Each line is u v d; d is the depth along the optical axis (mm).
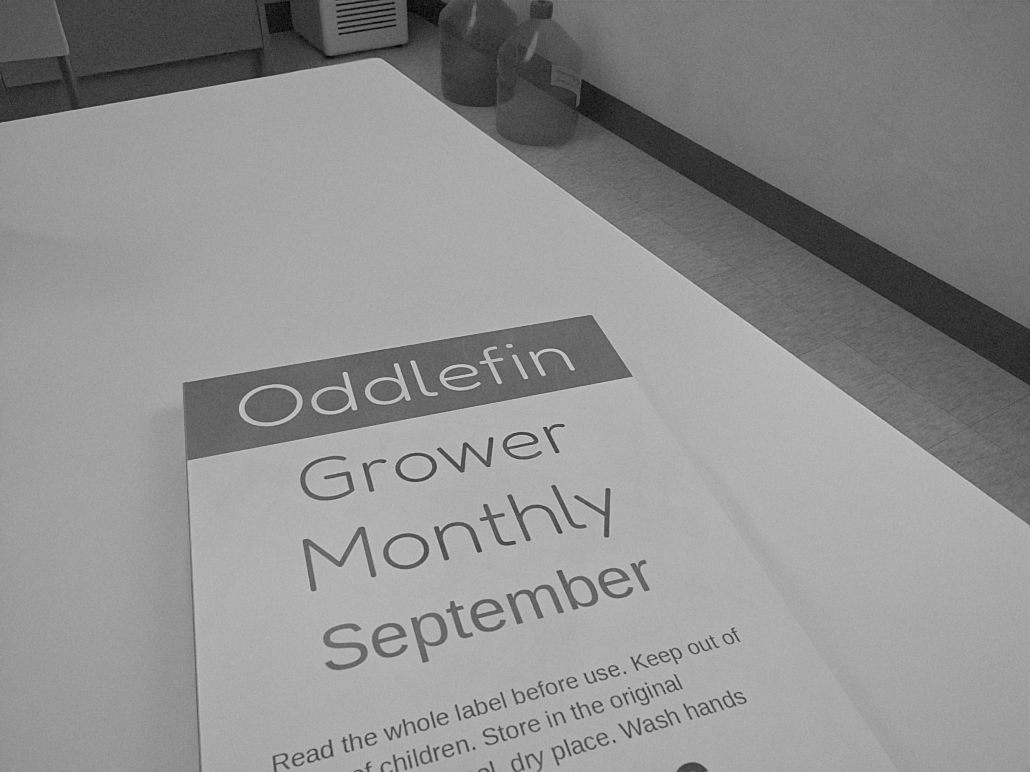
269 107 699
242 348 453
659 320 483
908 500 381
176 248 528
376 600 318
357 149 642
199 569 327
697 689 294
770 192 2043
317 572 328
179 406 416
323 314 478
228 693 288
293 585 323
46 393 421
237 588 321
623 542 343
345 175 609
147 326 465
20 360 440
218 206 570
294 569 328
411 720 283
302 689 290
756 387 439
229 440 382
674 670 299
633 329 475
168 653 313
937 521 372
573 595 323
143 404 417
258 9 2457
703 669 300
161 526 358
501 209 577
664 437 391
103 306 479
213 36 2432
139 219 554
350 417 396
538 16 2242
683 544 343
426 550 337
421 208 575
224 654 299
